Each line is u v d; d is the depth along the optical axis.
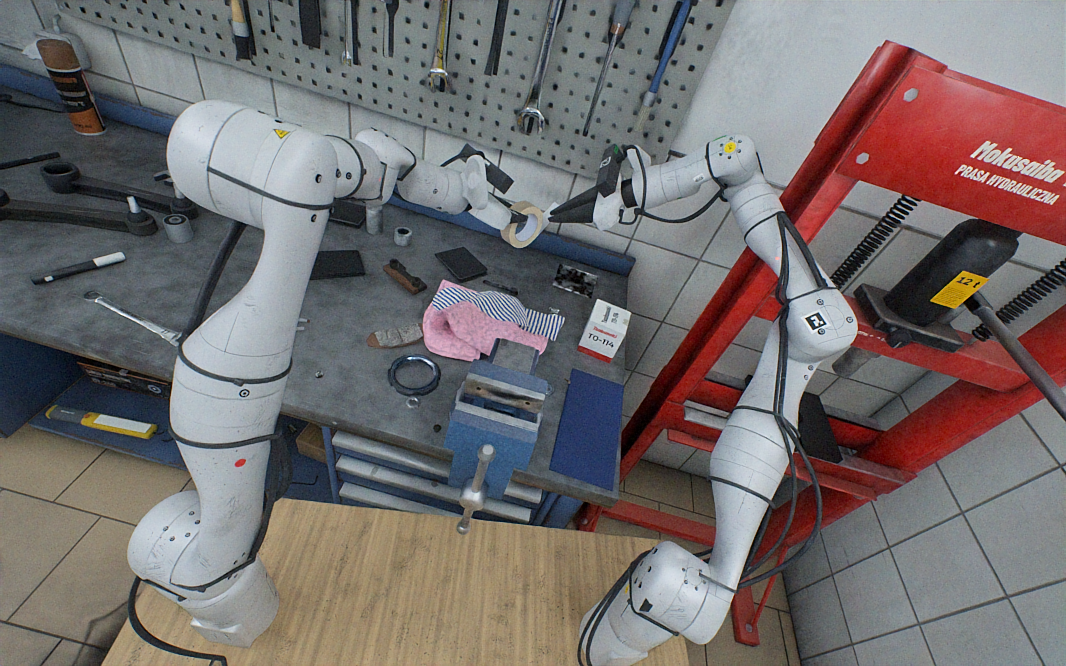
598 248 1.263
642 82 0.984
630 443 1.412
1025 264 1.120
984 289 1.180
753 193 0.730
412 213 1.278
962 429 1.017
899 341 0.841
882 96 0.701
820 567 1.566
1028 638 0.971
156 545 0.469
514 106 1.063
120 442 1.303
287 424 1.455
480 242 1.257
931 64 0.598
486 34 0.975
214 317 0.401
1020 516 1.047
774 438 0.609
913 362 0.930
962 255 0.781
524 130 1.057
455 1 0.945
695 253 1.256
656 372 1.588
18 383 1.242
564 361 1.015
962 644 1.085
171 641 0.664
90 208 0.966
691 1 0.876
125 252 0.941
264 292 0.382
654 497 1.837
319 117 1.186
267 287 0.381
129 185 1.087
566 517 0.974
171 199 1.045
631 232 1.248
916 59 0.598
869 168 0.685
